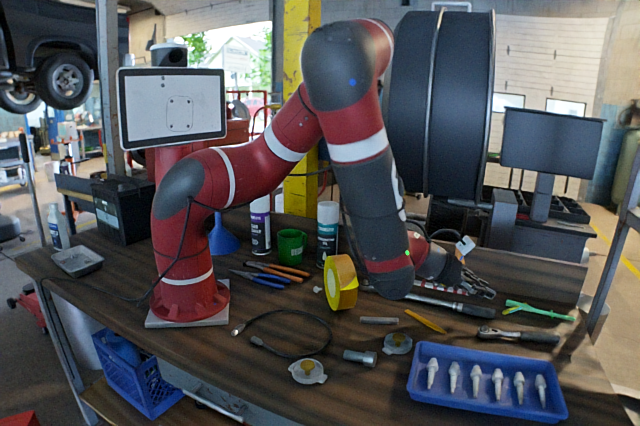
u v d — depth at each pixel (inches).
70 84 161.79
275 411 23.75
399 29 53.10
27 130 280.78
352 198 20.65
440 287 38.24
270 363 26.91
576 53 185.69
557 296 34.53
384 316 33.46
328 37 16.40
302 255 44.49
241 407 27.34
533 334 28.13
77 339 62.97
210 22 295.26
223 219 52.23
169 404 49.93
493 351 27.70
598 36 177.45
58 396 57.85
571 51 186.70
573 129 54.12
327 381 25.16
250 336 30.13
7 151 267.78
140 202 48.14
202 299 32.02
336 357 27.81
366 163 19.09
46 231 141.57
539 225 59.23
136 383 44.78
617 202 184.11
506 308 34.04
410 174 57.28
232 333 29.85
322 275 41.37
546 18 187.44
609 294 97.19
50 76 148.18
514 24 197.52
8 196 198.77
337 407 22.69
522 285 36.12
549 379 23.00
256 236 45.56
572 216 61.10
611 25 173.12
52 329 45.08
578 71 188.30
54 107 156.70
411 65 50.54
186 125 28.70
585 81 188.07
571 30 183.04
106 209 48.08
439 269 29.42
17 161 206.31
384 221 21.06
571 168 56.11
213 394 29.40
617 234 29.86
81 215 164.52
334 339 30.08
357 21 19.26
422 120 51.19
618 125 187.61
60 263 38.42
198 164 26.60
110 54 51.44
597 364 24.62
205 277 32.09
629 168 173.59
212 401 29.91
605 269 31.45
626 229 29.92
